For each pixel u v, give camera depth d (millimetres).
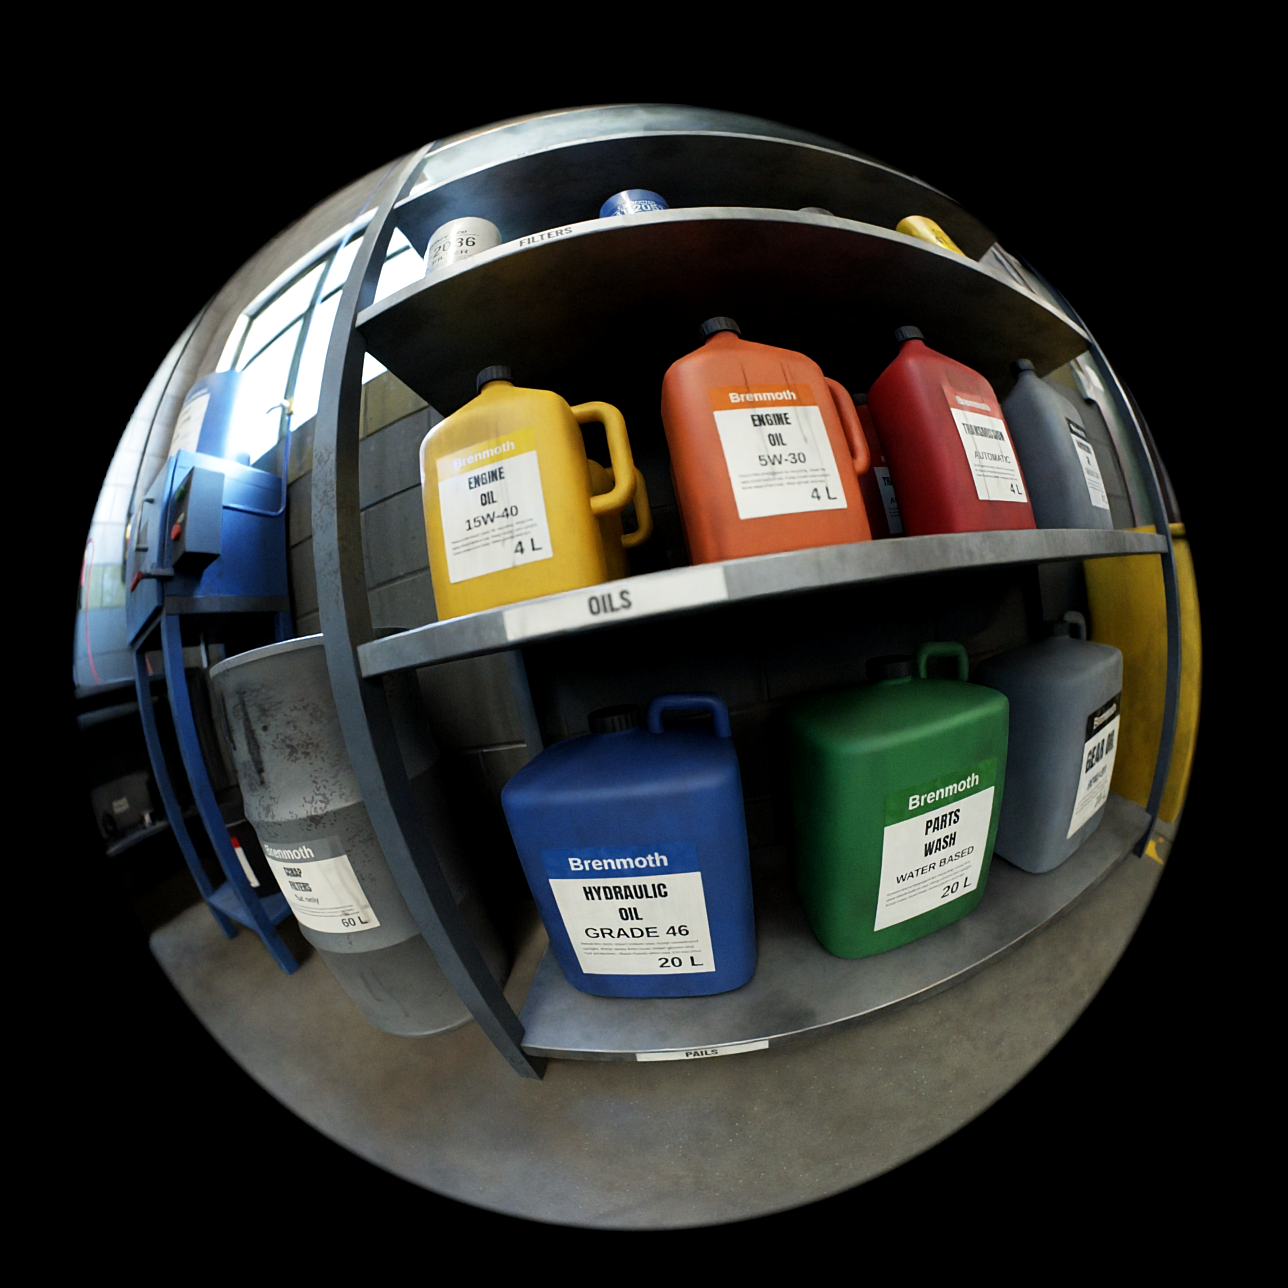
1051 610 629
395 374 360
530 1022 376
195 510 396
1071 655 346
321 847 368
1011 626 649
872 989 324
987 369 408
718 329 310
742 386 285
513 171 228
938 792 342
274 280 648
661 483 684
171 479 348
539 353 413
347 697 284
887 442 346
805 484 294
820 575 252
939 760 338
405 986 400
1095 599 504
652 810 364
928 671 684
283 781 352
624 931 389
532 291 296
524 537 317
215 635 658
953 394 260
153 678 599
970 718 333
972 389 259
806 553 251
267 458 744
